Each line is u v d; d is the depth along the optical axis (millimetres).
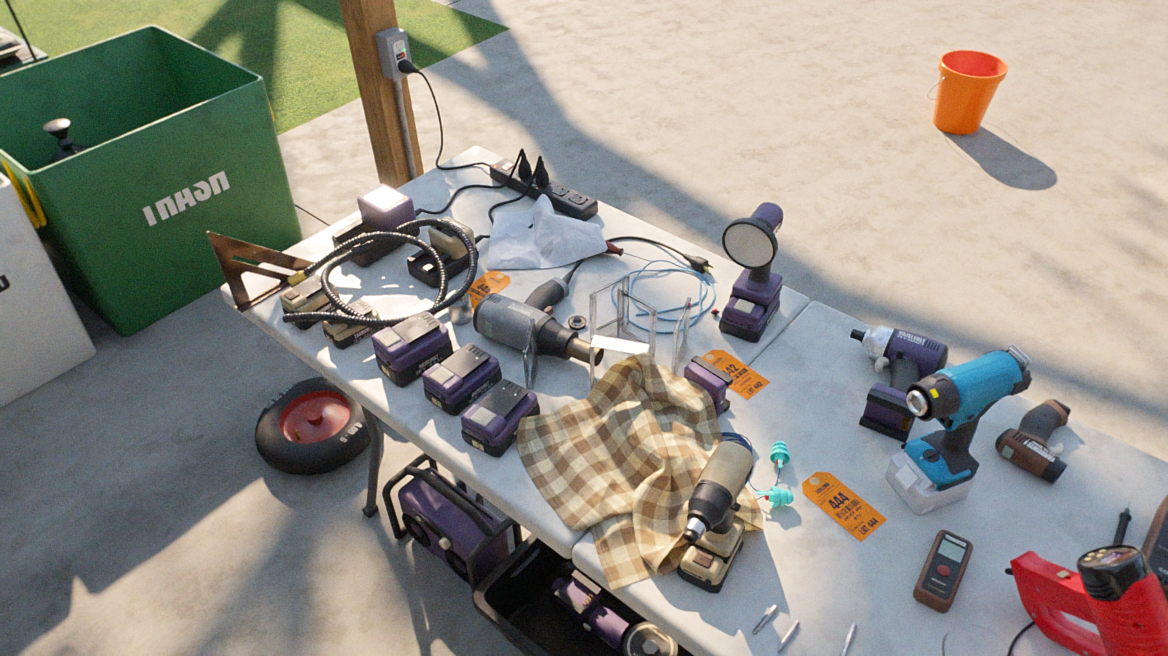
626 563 1137
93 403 2383
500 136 3492
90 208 2314
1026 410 1334
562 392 1381
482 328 1446
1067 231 2926
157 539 2038
